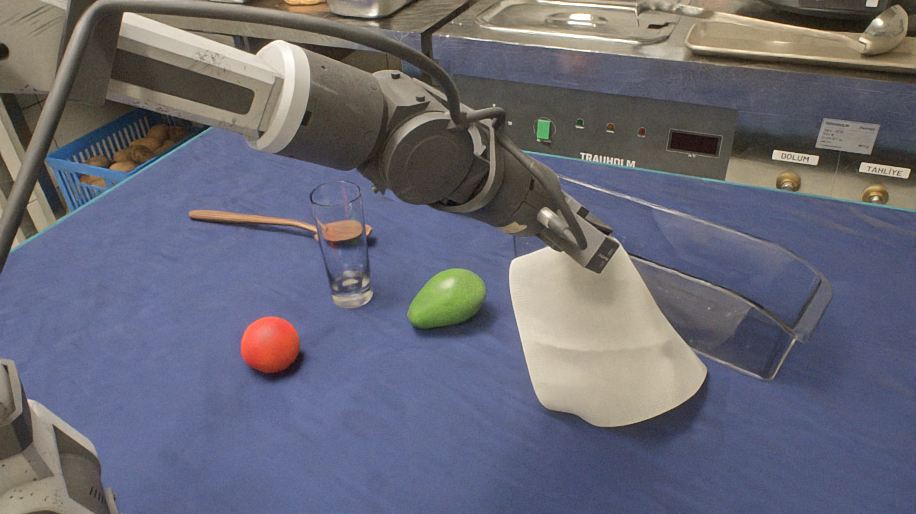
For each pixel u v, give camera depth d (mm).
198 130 1971
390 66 1988
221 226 931
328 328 753
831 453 595
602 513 556
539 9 1220
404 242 883
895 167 969
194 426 647
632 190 967
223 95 330
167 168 1075
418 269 835
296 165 1067
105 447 631
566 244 485
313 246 883
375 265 845
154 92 312
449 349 718
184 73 315
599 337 598
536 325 622
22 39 271
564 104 1120
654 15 1166
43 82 281
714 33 1062
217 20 1292
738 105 1010
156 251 888
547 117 1145
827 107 963
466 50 1117
